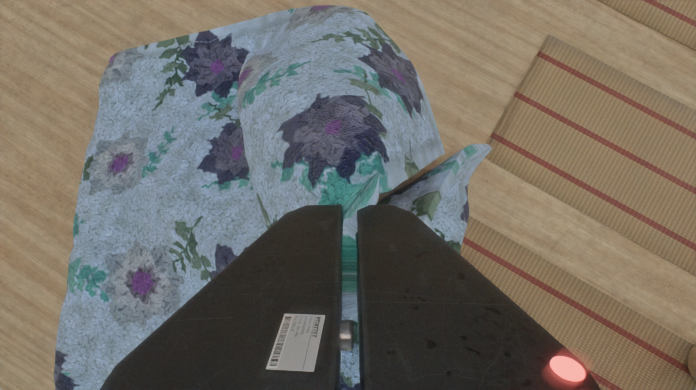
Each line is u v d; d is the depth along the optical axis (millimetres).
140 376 61
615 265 243
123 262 232
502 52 260
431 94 259
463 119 256
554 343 67
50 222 261
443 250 94
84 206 241
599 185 246
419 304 76
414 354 65
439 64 261
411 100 189
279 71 175
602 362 236
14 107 270
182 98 257
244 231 208
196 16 272
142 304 228
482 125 255
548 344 67
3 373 252
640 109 250
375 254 92
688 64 254
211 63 262
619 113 251
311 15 228
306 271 86
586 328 238
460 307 75
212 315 74
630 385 234
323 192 124
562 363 63
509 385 60
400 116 166
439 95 259
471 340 68
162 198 229
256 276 84
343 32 197
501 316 73
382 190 127
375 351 65
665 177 245
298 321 71
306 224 105
